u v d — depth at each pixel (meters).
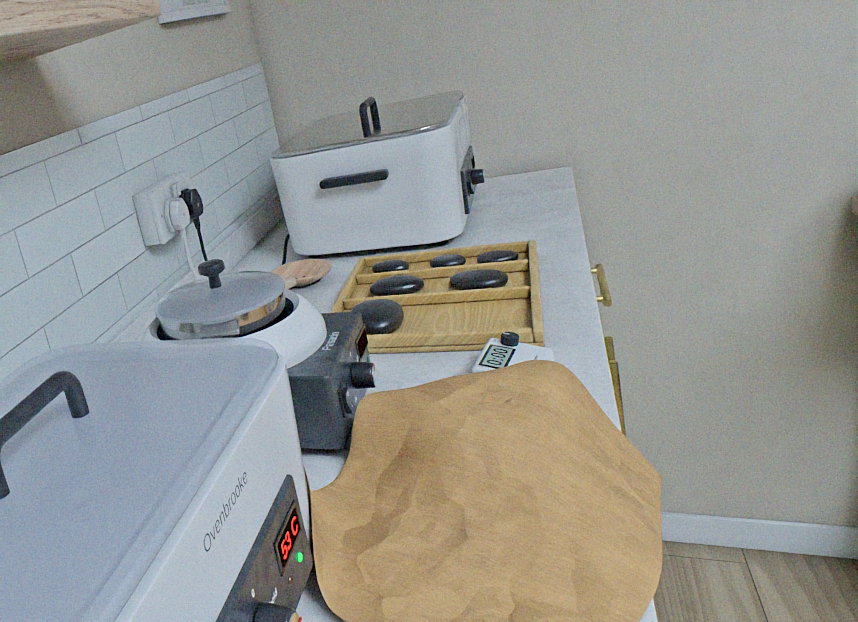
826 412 1.405
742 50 1.293
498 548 0.522
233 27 1.593
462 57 1.516
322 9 1.623
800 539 1.488
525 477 0.544
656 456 1.582
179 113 1.297
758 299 1.400
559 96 1.453
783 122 1.297
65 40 0.804
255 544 0.453
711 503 1.559
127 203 1.110
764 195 1.344
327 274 1.226
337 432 0.690
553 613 0.462
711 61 1.319
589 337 0.796
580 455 0.563
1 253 0.851
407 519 0.580
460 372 0.798
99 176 1.050
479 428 0.583
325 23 1.629
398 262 1.116
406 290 1.016
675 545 1.602
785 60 1.269
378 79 1.612
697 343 1.475
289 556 0.489
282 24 1.677
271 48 1.708
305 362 0.717
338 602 0.518
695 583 1.497
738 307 1.420
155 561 0.359
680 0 1.312
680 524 1.593
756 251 1.377
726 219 1.384
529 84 1.472
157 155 1.209
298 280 1.170
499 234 1.188
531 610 0.468
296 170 1.262
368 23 1.585
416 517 0.576
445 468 0.583
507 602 0.479
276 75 1.723
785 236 1.348
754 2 1.264
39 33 0.640
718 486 1.541
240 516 0.440
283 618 0.424
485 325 0.873
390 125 1.243
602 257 1.509
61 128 0.996
